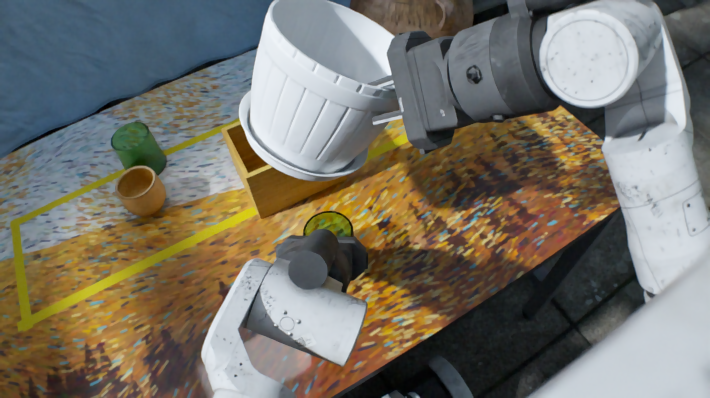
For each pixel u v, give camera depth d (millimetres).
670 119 318
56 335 663
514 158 853
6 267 740
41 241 772
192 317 682
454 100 393
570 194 799
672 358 57
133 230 781
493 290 694
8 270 736
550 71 290
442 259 730
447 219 776
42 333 665
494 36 338
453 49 369
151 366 635
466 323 1376
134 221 793
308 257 373
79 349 650
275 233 770
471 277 709
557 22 272
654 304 71
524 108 349
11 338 659
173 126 937
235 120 939
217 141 905
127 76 959
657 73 323
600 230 920
